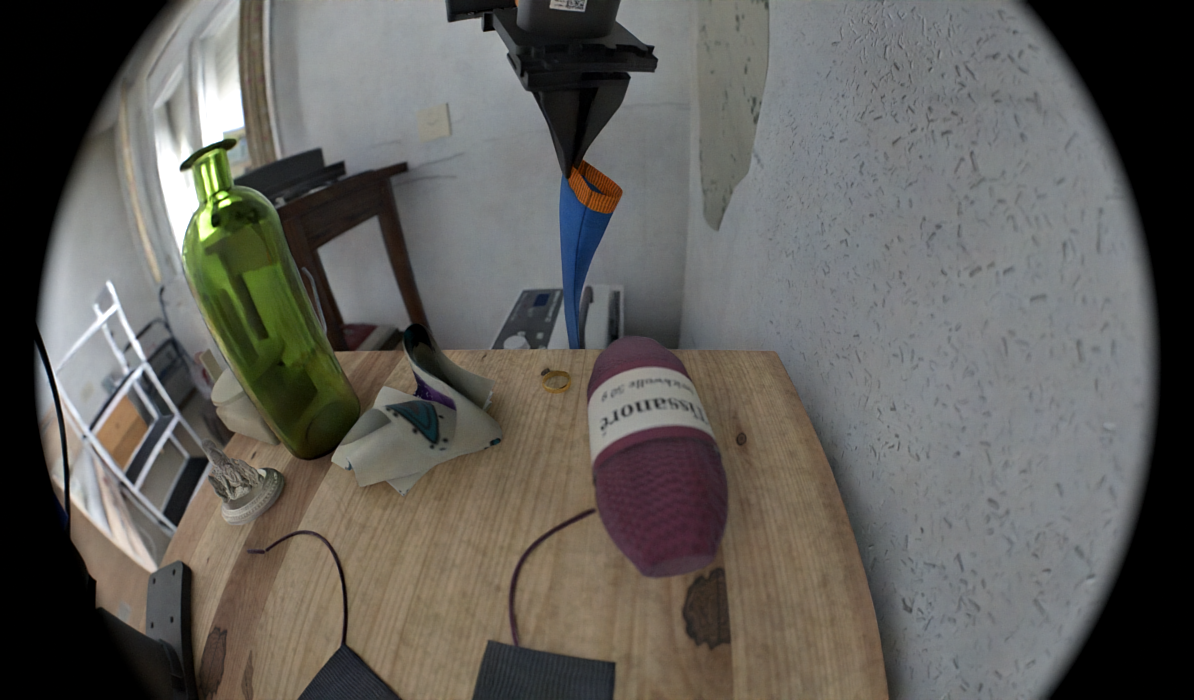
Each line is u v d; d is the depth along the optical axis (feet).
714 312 1.853
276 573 0.367
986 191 0.198
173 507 1.891
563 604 0.407
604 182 0.720
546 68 0.409
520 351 0.898
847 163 0.521
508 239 2.689
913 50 0.209
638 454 0.430
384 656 0.308
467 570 0.445
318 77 1.584
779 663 0.297
